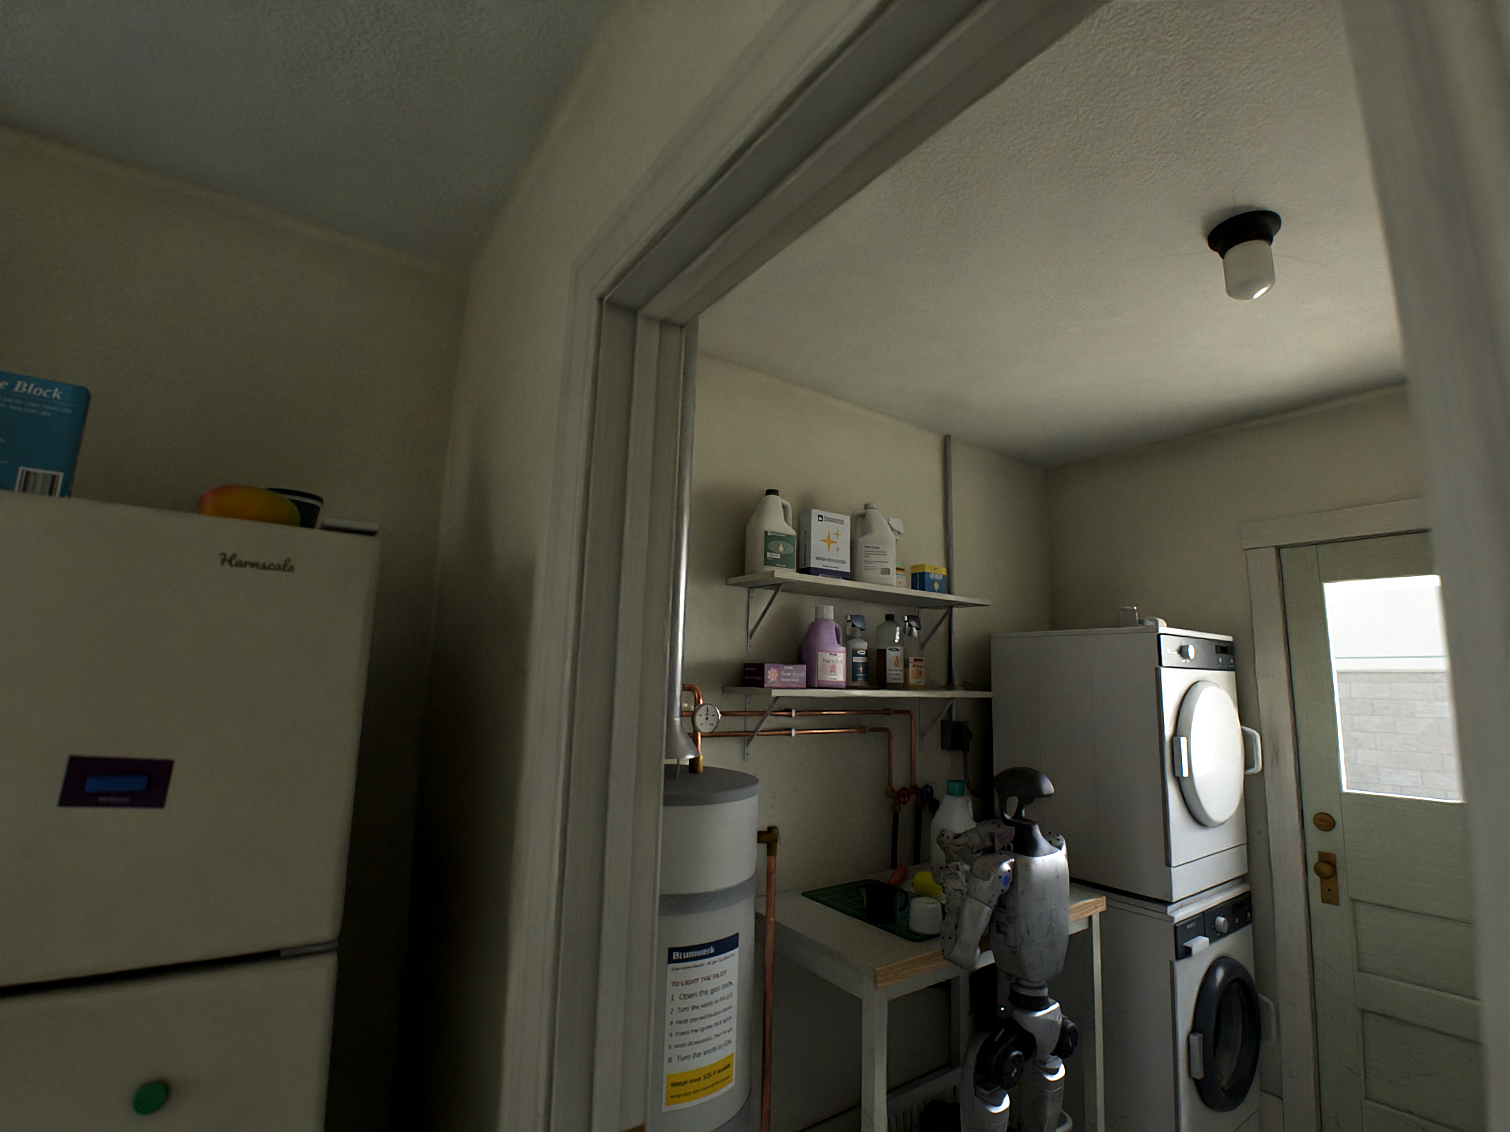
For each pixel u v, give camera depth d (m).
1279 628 2.403
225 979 0.722
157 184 1.411
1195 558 2.679
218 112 1.239
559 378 1.071
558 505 0.953
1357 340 1.940
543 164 1.329
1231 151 1.269
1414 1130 1.948
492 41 1.094
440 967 1.250
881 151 0.661
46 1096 0.627
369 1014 1.460
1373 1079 2.055
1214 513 2.641
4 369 1.241
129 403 1.348
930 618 2.675
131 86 1.176
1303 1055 2.180
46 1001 0.639
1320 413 2.389
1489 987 0.290
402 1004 1.481
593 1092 0.805
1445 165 0.277
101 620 0.700
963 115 1.219
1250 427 2.570
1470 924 1.931
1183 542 2.723
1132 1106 2.026
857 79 0.580
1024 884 1.588
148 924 0.691
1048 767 2.398
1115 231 1.520
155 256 1.399
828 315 1.930
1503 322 0.218
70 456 0.843
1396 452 2.201
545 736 0.892
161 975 0.701
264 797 0.763
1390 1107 2.007
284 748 0.780
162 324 1.394
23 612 0.664
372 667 1.550
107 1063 0.657
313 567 0.820
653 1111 1.281
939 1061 2.427
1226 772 2.233
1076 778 2.310
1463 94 0.229
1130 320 1.894
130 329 1.362
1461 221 0.237
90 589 0.697
